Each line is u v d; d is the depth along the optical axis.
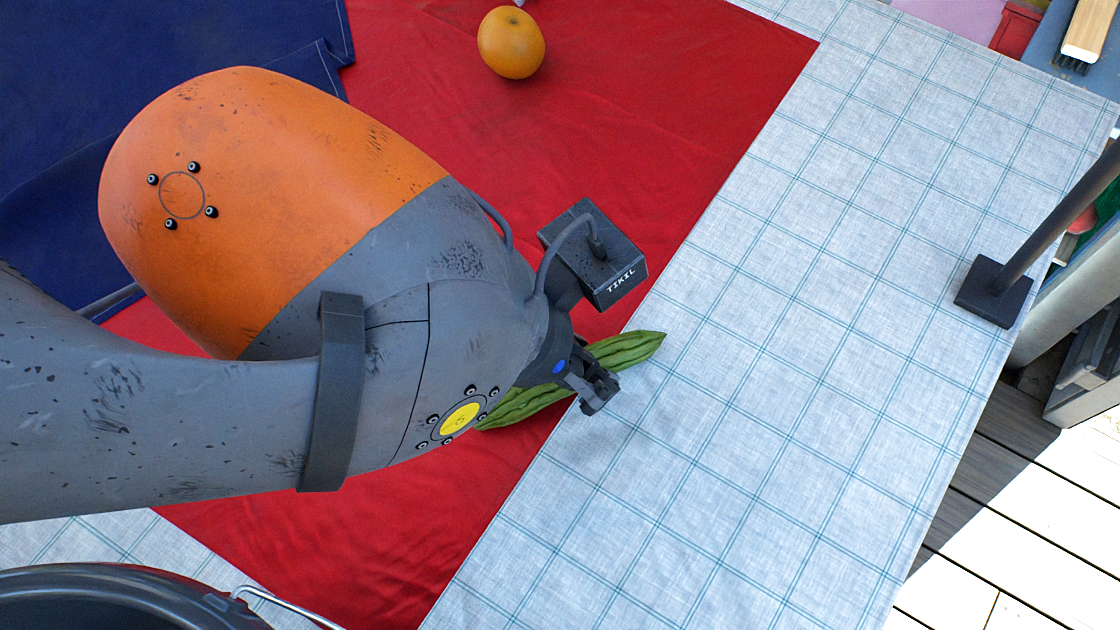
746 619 0.533
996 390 1.473
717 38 0.738
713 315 0.624
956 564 1.360
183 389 0.195
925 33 0.744
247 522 0.555
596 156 0.683
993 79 0.722
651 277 0.636
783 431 0.586
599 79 0.717
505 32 0.656
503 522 0.558
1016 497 1.392
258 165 0.229
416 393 0.248
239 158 0.228
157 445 0.197
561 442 0.581
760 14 0.752
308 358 0.221
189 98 0.231
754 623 0.532
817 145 0.691
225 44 0.726
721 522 0.559
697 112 0.703
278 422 0.216
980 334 0.620
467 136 0.690
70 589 0.307
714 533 0.556
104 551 0.547
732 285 0.635
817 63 0.728
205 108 0.229
